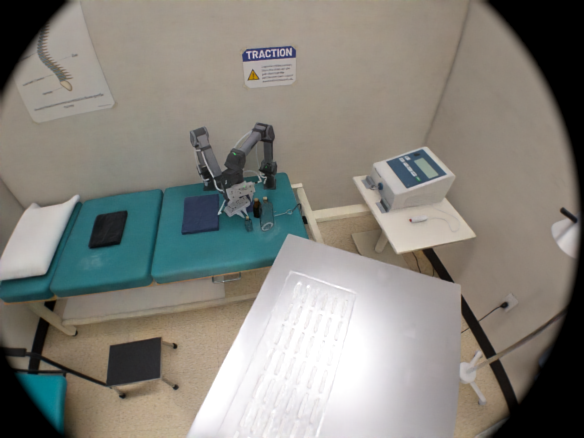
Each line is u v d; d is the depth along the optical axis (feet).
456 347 2.068
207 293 5.496
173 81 4.308
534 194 3.674
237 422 1.780
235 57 4.220
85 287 4.019
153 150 5.172
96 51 3.693
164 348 5.370
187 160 5.487
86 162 5.041
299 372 2.011
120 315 5.227
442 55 4.689
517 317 4.190
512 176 4.047
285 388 1.934
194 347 5.390
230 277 6.518
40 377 3.550
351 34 4.229
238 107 4.866
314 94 4.935
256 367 2.043
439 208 5.024
